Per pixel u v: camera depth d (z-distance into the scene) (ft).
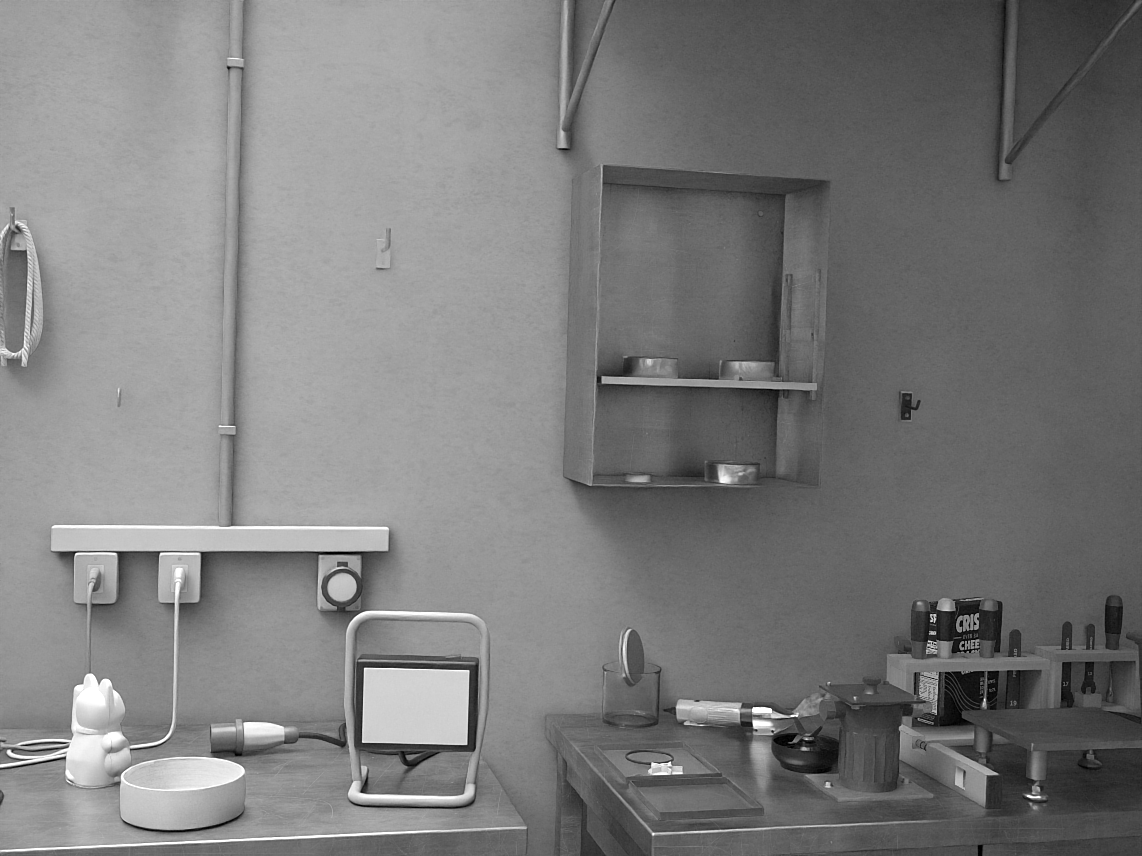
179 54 7.509
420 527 7.918
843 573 8.535
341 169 7.732
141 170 7.488
